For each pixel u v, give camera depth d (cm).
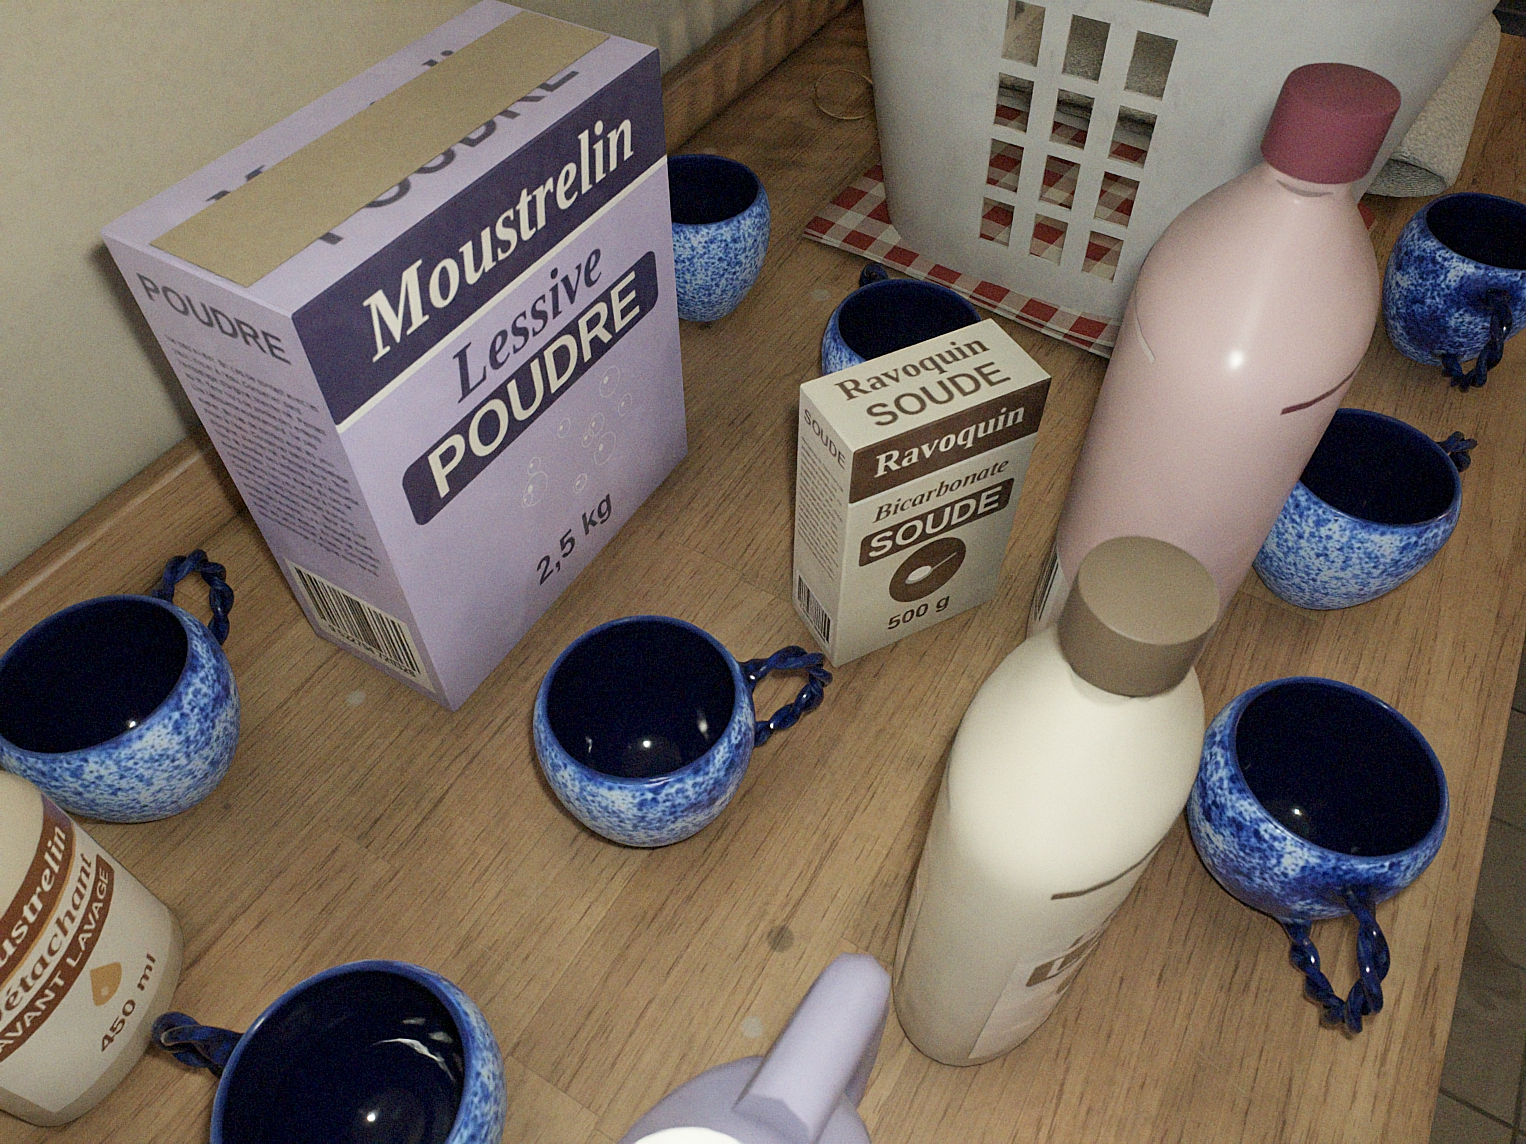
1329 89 32.8
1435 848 39.8
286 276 35.4
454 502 45.5
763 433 64.5
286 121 41.5
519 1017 43.6
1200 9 92.9
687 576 57.7
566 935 45.6
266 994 44.1
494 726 52.0
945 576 52.6
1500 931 138.2
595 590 57.1
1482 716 52.3
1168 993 44.1
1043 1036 43.1
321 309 35.1
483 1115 34.4
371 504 41.0
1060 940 32.1
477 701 52.9
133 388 53.7
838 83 90.6
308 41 54.4
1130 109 83.8
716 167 68.9
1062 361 68.6
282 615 56.1
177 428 56.9
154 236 36.8
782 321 71.1
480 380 43.7
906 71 63.1
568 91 42.9
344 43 56.3
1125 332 39.3
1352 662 54.3
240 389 39.9
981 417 44.6
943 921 33.8
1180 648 25.2
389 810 49.2
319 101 42.4
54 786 42.2
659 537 59.4
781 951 45.2
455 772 50.4
